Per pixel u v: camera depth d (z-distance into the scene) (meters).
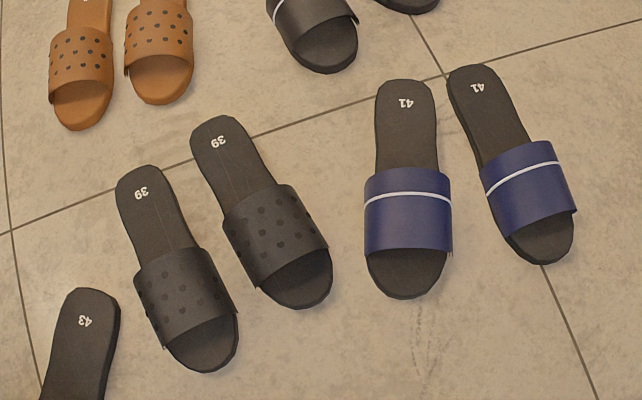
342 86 0.683
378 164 0.622
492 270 0.596
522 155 0.568
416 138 0.633
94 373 0.537
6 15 0.753
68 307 0.564
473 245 0.607
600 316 0.573
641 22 0.729
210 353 0.547
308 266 0.580
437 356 0.563
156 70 0.674
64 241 0.613
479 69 0.668
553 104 0.673
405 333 0.573
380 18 0.722
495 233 0.611
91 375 0.536
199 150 0.631
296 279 0.576
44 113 0.679
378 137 0.635
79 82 0.672
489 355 0.562
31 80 0.701
